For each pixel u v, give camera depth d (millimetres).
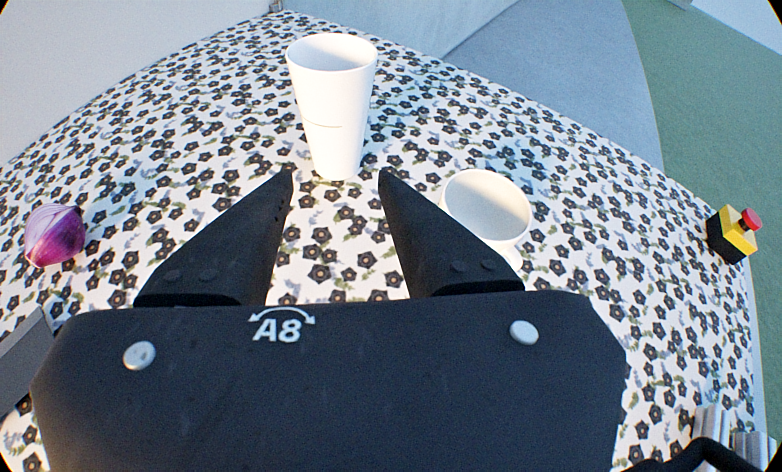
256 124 416
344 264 308
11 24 265
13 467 155
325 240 322
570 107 2134
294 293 286
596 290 321
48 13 295
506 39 2754
